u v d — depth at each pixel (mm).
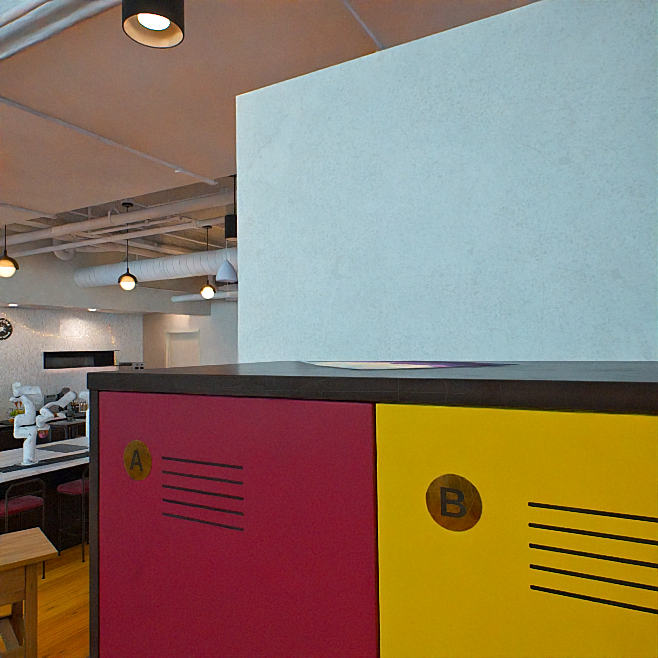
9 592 2444
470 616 427
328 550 492
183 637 579
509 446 415
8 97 2086
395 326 942
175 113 2251
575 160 804
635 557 372
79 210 5969
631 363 673
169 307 9233
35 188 3264
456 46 898
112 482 641
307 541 504
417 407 453
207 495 566
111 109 2204
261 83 2006
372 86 975
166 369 710
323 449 497
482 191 872
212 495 563
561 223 812
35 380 7763
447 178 901
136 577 617
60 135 2463
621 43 777
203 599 566
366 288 972
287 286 1058
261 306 1089
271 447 527
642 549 370
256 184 1102
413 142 933
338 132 1008
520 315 838
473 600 426
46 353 7919
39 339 7835
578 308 798
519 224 842
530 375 458
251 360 1099
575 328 799
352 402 484
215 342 10098
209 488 565
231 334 9910
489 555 421
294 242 1052
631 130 768
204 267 6429
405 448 457
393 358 943
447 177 901
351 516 482
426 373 515
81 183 3180
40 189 3286
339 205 1004
